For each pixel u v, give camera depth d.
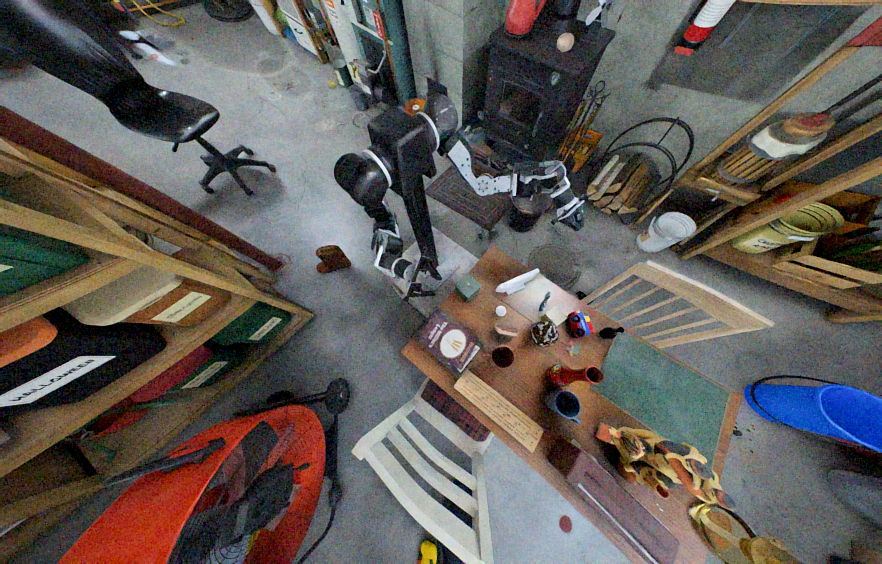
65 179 1.048
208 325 1.126
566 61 1.372
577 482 0.575
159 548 0.657
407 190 0.636
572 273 1.757
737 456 1.344
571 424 0.742
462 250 1.304
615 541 0.646
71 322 0.916
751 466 1.331
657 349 0.832
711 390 0.778
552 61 1.375
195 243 1.263
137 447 1.312
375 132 0.542
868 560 1.210
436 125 0.600
